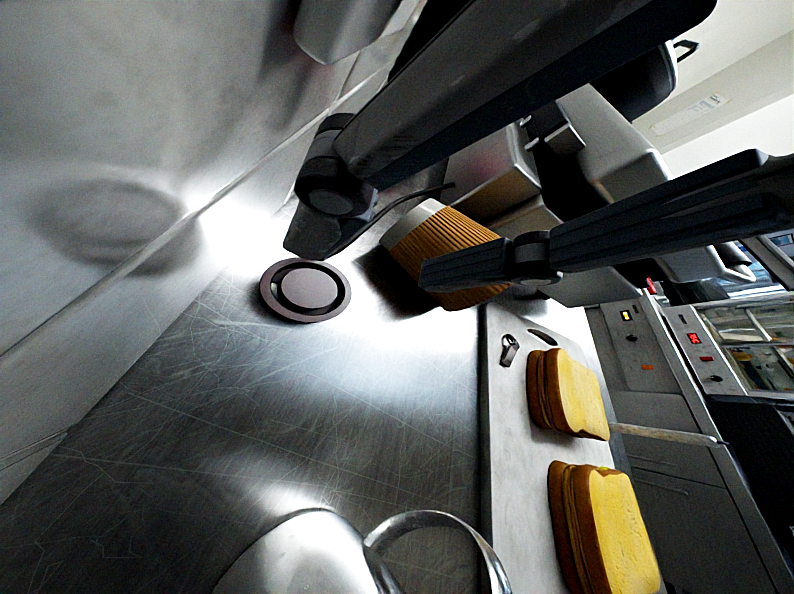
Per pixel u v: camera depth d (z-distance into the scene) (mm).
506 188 242
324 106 110
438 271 86
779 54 1399
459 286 81
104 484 100
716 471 811
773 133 1398
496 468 205
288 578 94
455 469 195
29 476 92
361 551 109
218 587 102
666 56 388
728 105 1452
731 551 720
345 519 136
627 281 323
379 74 191
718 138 1464
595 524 196
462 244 191
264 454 132
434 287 88
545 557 196
